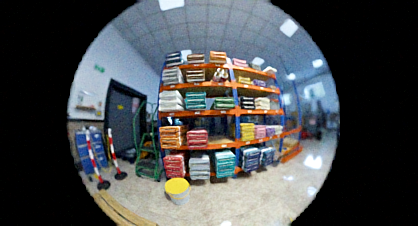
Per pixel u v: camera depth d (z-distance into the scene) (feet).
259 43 4.891
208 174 2.595
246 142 3.104
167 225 0.644
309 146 2.564
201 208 1.507
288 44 2.686
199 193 2.277
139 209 0.838
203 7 1.760
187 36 5.149
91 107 1.504
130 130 6.919
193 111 3.108
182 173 2.685
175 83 3.074
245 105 3.098
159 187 2.332
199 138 2.611
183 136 3.478
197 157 3.051
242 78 3.166
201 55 2.744
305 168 1.252
